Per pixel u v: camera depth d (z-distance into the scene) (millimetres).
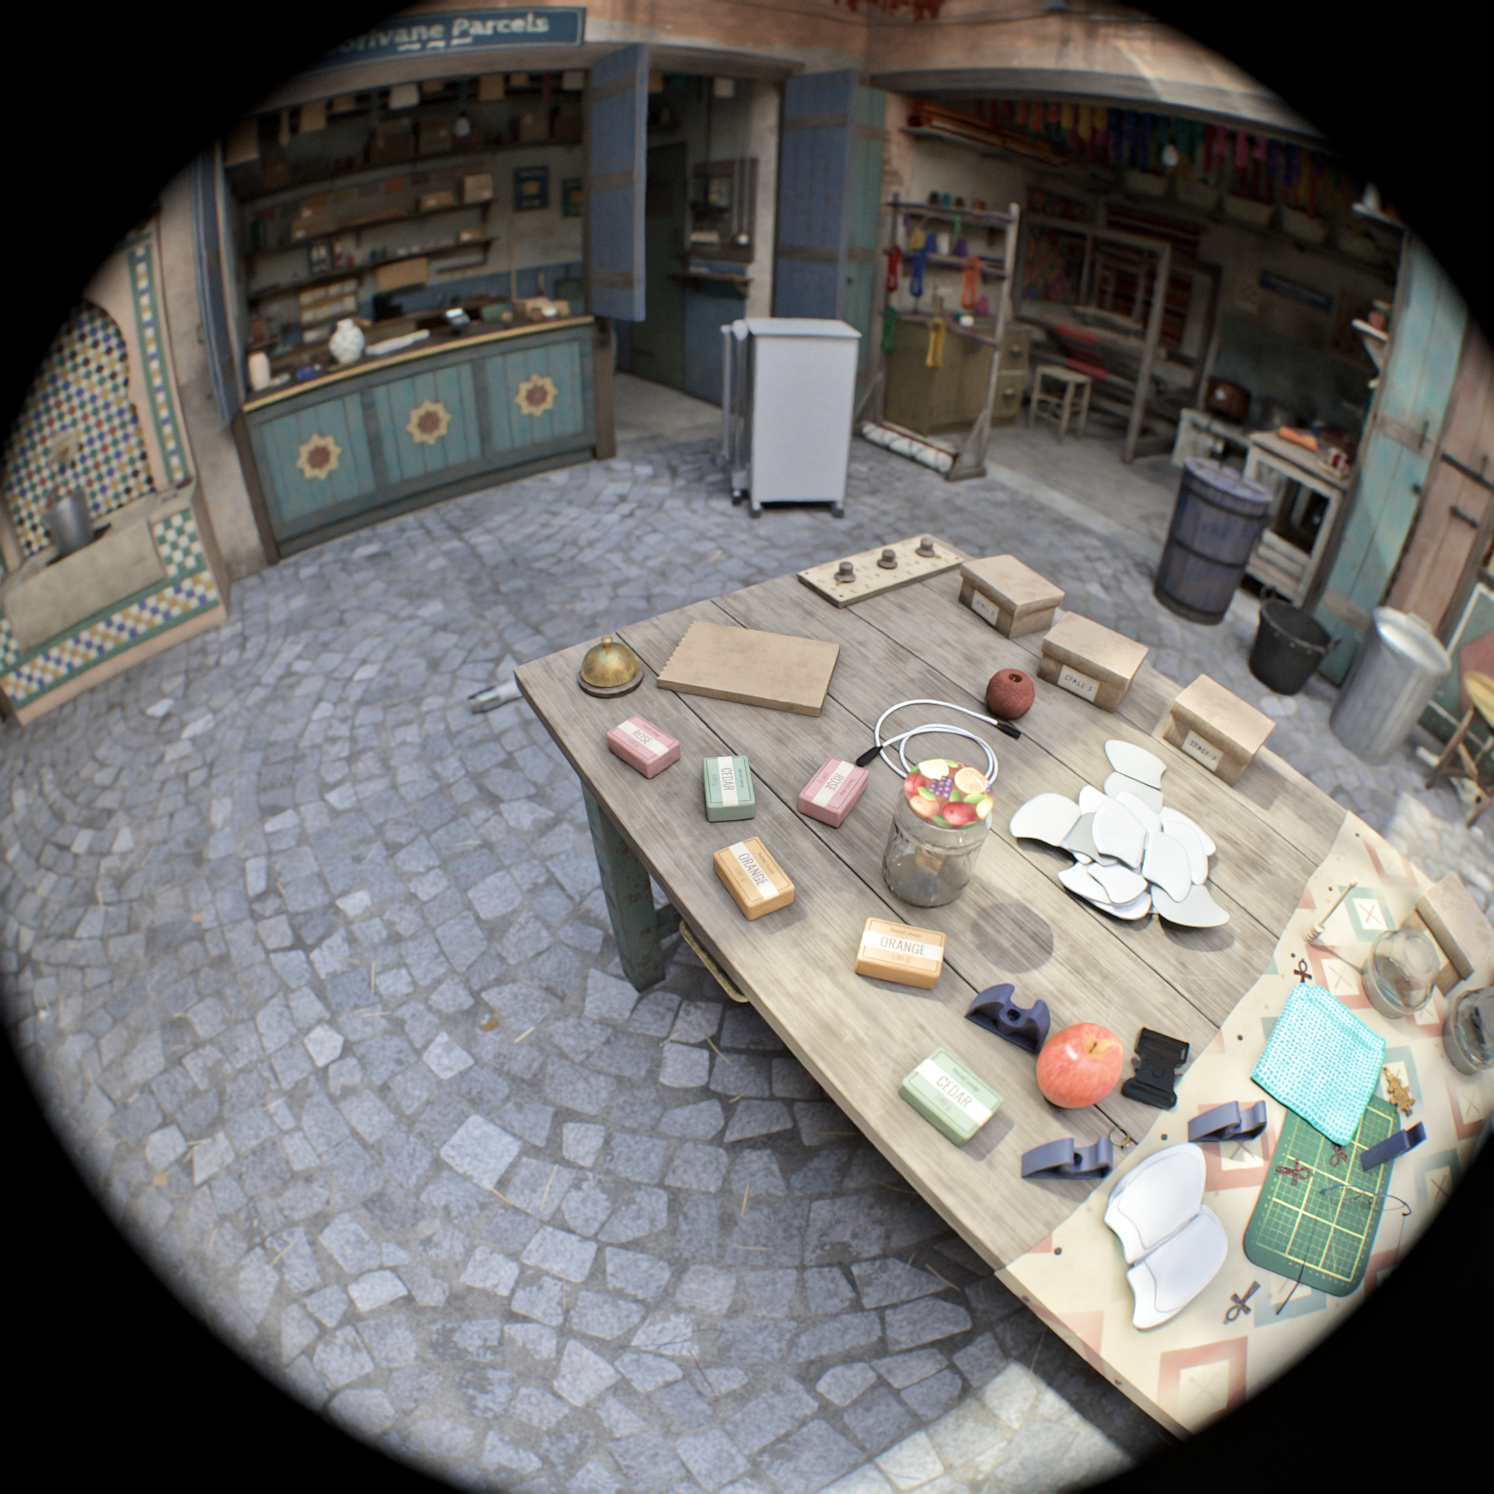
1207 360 4356
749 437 3102
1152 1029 606
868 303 3858
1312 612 2534
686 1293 982
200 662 2319
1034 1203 484
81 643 2049
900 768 880
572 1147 1188
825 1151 1212
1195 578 2646
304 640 2429
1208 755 884
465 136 3415
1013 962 673
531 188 4156
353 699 2164
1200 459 2605
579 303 5053
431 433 3100
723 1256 1044
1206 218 3530
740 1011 1446
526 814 1831
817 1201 1133
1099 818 774
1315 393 3715
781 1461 724
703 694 967
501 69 2049
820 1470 709
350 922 1528
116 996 1219
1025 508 3534
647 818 804
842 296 3382
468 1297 920
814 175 3034
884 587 1185
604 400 3580
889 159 3306
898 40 2659
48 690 1999
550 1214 1077
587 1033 1382
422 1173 1097
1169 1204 450
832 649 1033
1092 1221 463
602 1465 693
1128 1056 586
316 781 1876
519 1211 1074
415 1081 1248
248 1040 1236
